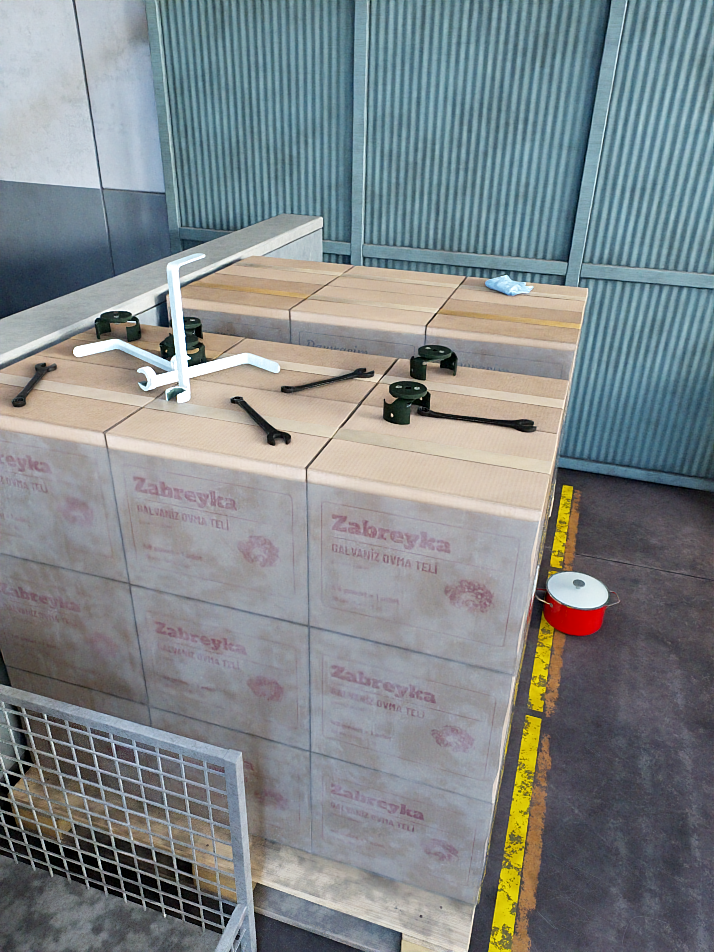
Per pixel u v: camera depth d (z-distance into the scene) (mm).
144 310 2187
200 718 1652
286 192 3604
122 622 1585
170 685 1631
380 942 1700
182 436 1344
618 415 3603
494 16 3007
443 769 1481
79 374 1603
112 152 3897
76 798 1874
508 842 1950
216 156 3635
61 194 4107
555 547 3182
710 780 2142
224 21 3334
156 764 1790
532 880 1861
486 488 1201
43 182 4107
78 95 3812
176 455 1322
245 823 1389
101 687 1716
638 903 1818
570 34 2954
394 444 1334
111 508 1435
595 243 3277
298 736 1575
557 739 2257
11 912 1655
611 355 3480
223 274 2427
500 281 2335
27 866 1749
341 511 1267
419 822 1584
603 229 3245
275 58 3338
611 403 3586
